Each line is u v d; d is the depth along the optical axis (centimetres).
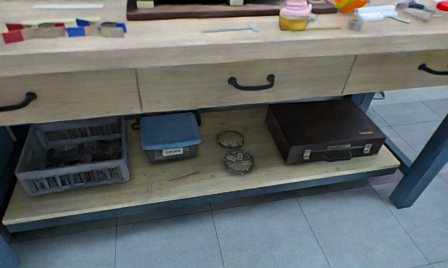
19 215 101.8
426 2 83.3
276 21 66.6
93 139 129.6
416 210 134.8
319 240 121.2
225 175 119.7
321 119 132.7
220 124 144.1
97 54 53.2
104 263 110.0
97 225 121.5
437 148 111.7
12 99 60.5
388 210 134.0
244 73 68.5
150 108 69.3
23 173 99.1
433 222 130.4
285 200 135.4
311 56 63.5
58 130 122.2
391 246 120.7
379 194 140.7
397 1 82.7
